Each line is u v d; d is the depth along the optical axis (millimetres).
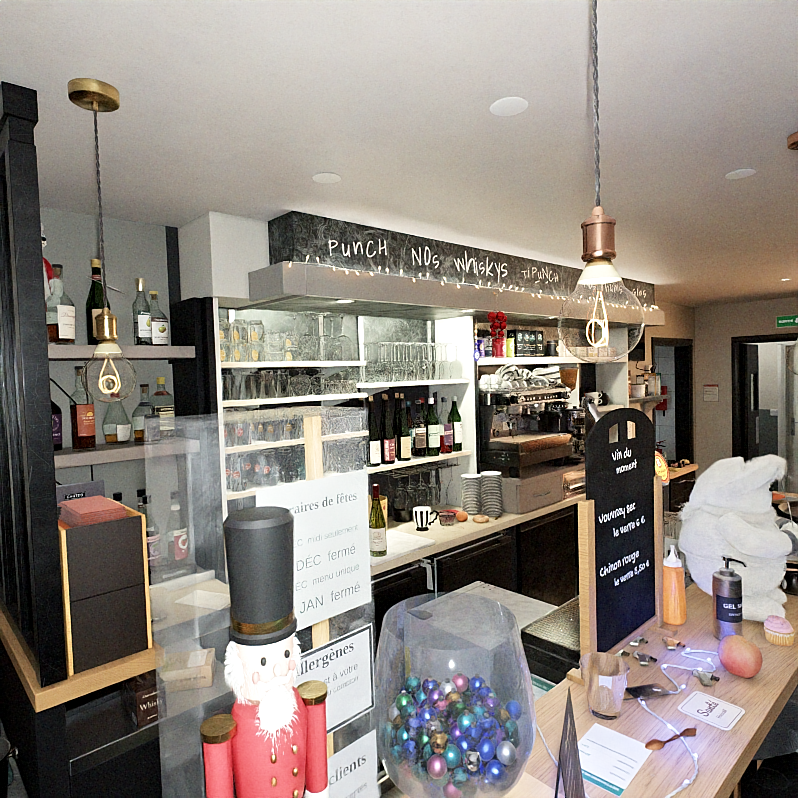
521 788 870
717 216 2437
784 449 7320
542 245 2900
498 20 1022
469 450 3240
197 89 1230
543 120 1439
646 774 906
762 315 5836
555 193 2044
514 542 3114
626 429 1268
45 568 1206
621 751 961
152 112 1329
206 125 1406
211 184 1833
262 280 2142
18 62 1106
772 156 1744
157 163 1641
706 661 1239
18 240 1168
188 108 1315
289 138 1499
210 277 2132
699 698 1104
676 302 5774
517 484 3101
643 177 1901
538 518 3279
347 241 2327
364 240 2389
